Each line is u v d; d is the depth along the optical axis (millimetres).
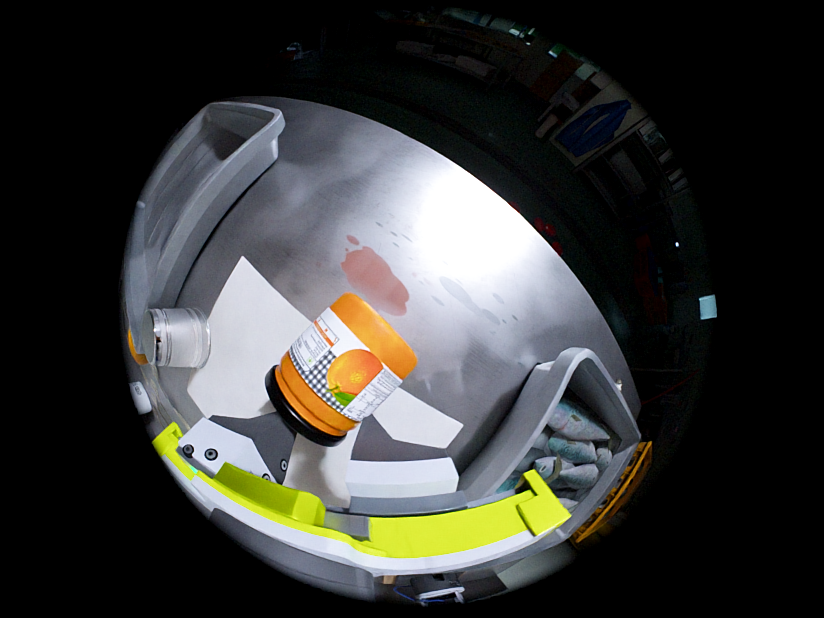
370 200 199
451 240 212
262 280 169
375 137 209
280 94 999
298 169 186
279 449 71
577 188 1553
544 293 231
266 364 162
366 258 192
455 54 1763
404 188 208
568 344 233
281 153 182
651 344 1807
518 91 1795
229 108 103
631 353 1544
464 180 225
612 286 1500
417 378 191
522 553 127
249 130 148
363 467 56
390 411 182
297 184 184
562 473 185
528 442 128
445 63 1267
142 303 80
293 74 1050
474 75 1306
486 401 202
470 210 221
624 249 1697
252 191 171
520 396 199
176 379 118
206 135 135
